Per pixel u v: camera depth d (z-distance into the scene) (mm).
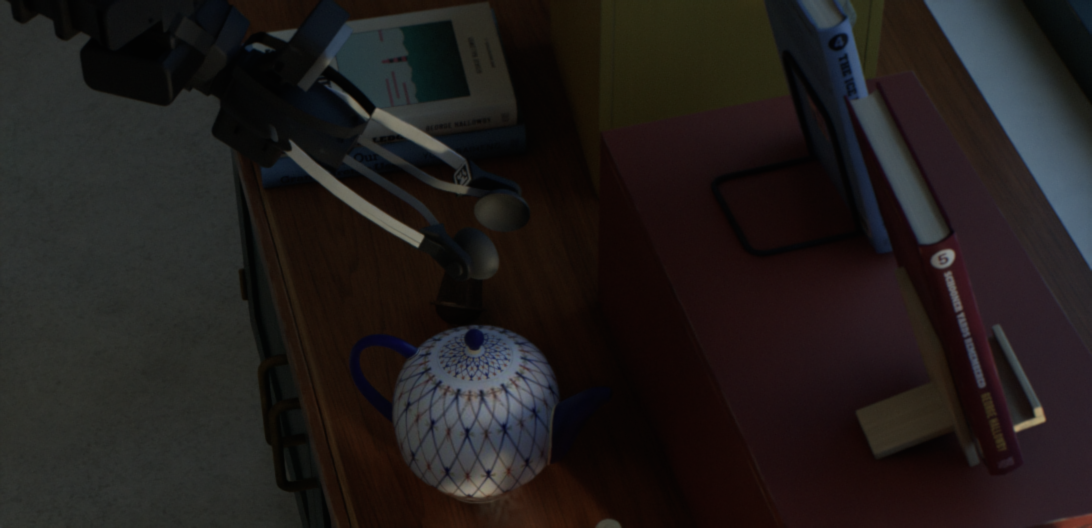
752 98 2333
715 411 1970
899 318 1974
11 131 3487
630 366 2227
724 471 1979
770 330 1981
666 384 2110
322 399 2259
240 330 3157
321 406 2253
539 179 2433
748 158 2125
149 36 1776
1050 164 2365
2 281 3272
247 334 3151
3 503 2996
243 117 1825
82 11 1738
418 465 2102
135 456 3025
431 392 2067
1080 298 2240
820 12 1870
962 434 1834
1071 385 1905
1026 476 1848
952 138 2113
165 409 3075
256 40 1838
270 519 2929
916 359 1941
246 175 2487
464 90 2435
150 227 3313
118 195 3366
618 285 2213
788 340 1971
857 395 1922
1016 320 1958
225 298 3201
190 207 3332
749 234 2060
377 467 2194
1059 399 1896
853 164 1951
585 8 2332
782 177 2103
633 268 2147
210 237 3286
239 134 1852
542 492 2152
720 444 1975
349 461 2203
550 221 2390
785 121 2152
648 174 2125
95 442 3049
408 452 2103
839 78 1886
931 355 1802
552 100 2514
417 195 2437
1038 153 2377
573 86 2461
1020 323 1955
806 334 1973
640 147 2150
